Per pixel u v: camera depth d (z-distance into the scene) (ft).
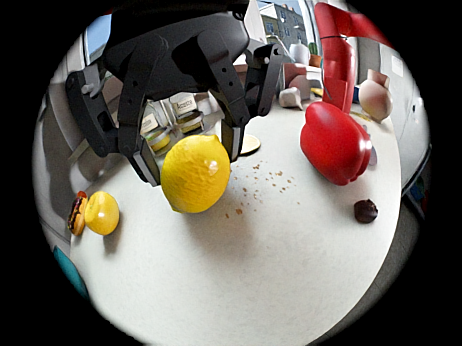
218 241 0.295
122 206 0.432
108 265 0.193
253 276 0.209
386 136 0.420
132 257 0.249
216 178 0.274
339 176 0.257
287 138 0.577
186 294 0.178
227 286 0.197
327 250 0.202
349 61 0.357
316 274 0.166
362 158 0.204
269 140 0.589
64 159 0.361
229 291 0.186
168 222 0.356
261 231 0.296
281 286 0.173
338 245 0.197
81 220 0.303
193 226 0.338
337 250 0.189
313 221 0.276
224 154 0.302
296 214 0.307
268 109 0.282
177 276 0.219
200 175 0.252
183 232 0.326
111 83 0.564
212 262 0.251
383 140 0.403
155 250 0.279
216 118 0.936
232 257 0.256
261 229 0.301
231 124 0.290
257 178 0.431
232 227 0.320
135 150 0.205
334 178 0.268
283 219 0.307
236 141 0.313
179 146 0.268
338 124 0.230
